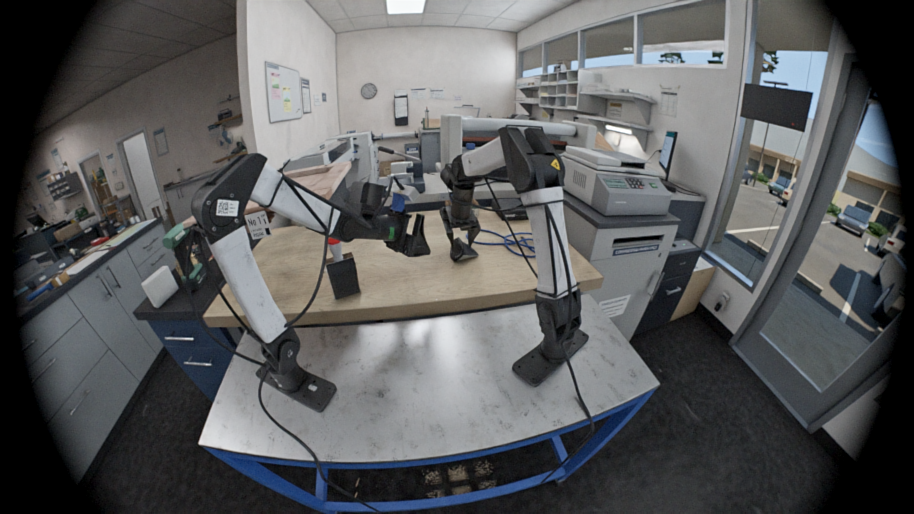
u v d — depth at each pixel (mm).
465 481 905
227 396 394
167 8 1007
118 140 2154
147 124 2303
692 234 1704
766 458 611
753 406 894
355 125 4599
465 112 4888
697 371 1242
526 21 3433
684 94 1495
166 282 583
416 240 617
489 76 4573
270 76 1723
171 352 650
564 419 412
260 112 1693
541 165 439
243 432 338
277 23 1602
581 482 846
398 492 845
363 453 356
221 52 2278
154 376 1028
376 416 422
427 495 843
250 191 286
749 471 603
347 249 884
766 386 967
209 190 243
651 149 2054
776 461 570
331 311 620
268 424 368
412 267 792
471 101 4791
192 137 2759
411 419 423
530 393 469
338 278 618
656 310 1447
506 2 2712
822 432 508
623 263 1004
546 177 450
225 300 342
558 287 468
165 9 1002
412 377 504
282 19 1669
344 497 789
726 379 1125
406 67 4222
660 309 1457
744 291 1255
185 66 2146
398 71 4234
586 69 2673
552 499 799
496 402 456
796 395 750
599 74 2442
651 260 1040
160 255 1255
